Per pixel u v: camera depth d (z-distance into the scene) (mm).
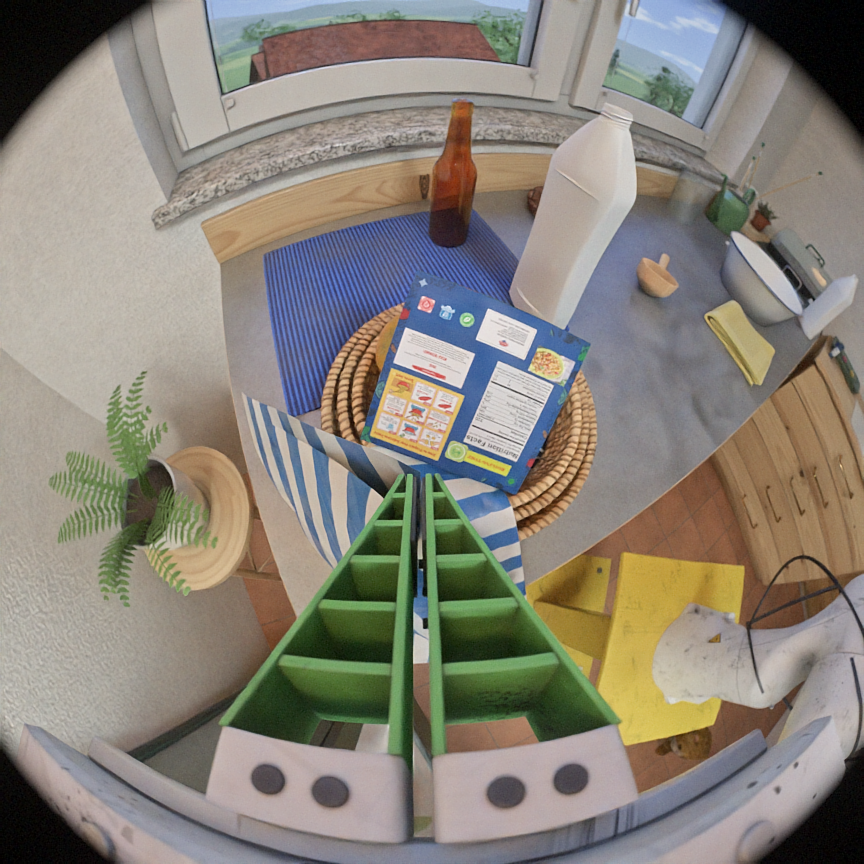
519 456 250
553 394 229
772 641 214
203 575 484
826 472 641
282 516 307
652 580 446
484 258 441
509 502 260
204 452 562
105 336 401
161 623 521
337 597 58
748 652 238
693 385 397
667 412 376
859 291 429
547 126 422
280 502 311
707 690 278
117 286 346
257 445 252
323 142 336
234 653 744
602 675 393
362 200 452
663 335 425
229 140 332
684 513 1217
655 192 619
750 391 410
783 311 397
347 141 336
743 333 435
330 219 461
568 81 393
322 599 53
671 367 404
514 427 241
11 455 240
